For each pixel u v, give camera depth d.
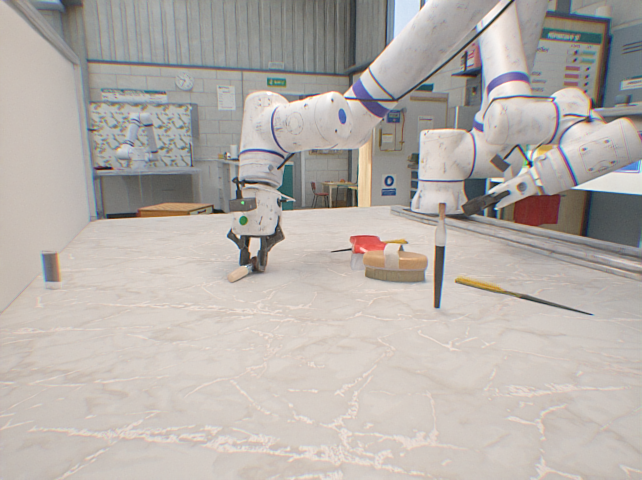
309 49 8.095
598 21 3.070
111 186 6.978
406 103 5.109
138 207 7.171
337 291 0.821
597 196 3.308
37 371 0.527
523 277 0.907
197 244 1.236
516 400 0.463
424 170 1.564
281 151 0.945
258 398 0.468
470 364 0.541
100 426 0.422
